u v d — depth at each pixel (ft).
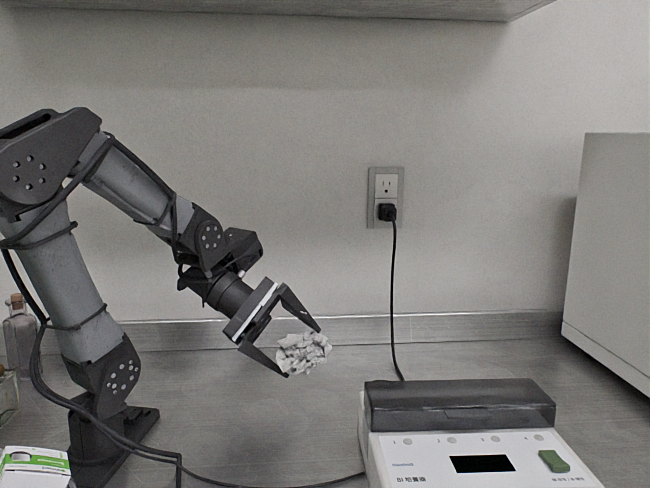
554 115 3.010
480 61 2.900
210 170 2.886
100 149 1.651
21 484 1.203
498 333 3.055
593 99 3.012
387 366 2.709
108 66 2.715
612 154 2.511
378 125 2.923
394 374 2.620
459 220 3.096
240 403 2.329
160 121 2.802
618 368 2.484
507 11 2.608
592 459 1.945
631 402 2.363
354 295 3.136
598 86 2.998
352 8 2.569
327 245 3.049
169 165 2.858
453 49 2.870
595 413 2.267
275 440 2.051
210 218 2.172
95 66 2.709
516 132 3.010
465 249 3.140
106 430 1.760
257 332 2.280
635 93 3.029
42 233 1.564
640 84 3.020
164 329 2.846
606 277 2.568
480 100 2.948
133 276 2.976
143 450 1.790
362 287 3.129
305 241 3.030
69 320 1.695
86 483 1.746
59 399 1.753
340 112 2.886
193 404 2.317
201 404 2.318
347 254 3.074
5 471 1.182
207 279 2.244
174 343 2.870
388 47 2.834
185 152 2.851
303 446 2.013
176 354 2.836
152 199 1.909
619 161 2.460
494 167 3.044
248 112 2.837
